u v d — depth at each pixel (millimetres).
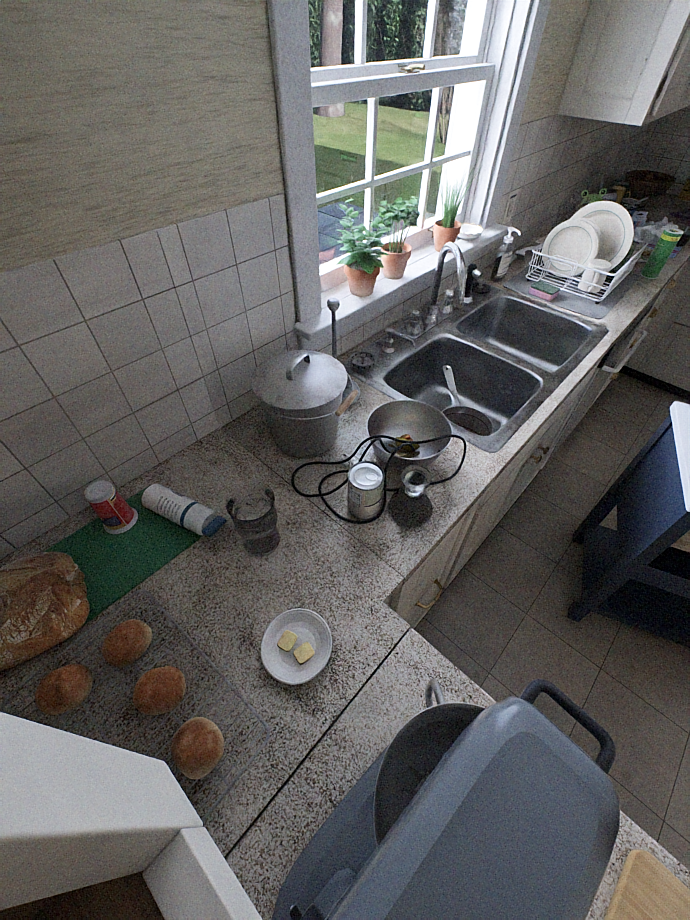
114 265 697
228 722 636
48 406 735
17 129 536
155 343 825
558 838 290
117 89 589
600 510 1703
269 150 802
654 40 1298
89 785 126
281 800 575
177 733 579
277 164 829
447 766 334
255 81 719
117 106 599
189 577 796
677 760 1349
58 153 578
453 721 538
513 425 1094
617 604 1565
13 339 645
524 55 1213
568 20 1308
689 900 502
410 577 910
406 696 663
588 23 1369
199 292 838
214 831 553
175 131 668
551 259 1626
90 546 834
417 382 1438
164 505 840
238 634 725
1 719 110
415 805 324
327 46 11283
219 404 1037
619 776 1319
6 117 524
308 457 1011
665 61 1300
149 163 665
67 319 686
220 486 947
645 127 2395
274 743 619
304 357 919
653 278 1706
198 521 815
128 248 699
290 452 997
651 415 2498
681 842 1216
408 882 274
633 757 1353
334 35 11119
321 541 853
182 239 757
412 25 11732
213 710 647
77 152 592
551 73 1392
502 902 269
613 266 1570
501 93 1288
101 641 715
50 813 100
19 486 771
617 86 1407
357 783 570
